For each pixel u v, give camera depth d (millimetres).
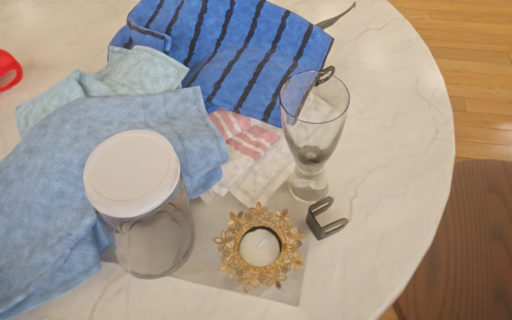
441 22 1876
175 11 639
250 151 539
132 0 781
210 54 635
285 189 531
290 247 485
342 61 672
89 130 500
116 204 380
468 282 744
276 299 450
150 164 407
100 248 480
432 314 708
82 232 455
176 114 543
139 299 453
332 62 671
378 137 579
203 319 440
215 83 587
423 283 740
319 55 632
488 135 1492
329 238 491
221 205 519
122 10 763
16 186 497
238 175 519
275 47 636
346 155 562
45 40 716
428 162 553
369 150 566
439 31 1839
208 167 504
